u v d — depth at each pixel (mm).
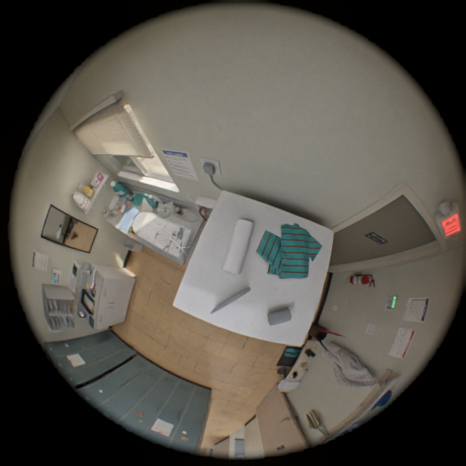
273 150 485
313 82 187
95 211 1223
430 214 223
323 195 599
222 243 575
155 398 655
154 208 1470
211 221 604
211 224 600
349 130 266
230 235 586
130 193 1496
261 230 595
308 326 466
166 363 1551
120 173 1275
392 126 150
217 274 536
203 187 979
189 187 1053
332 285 1912
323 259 557
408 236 530
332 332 1267
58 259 659
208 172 715
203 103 355
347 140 301
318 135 343
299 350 1661
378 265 1002
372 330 749
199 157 669
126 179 1365
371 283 1072
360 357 654
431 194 168
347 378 525
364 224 739
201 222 1441
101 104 238
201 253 561
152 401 562
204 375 1525
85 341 756
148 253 2202
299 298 507
